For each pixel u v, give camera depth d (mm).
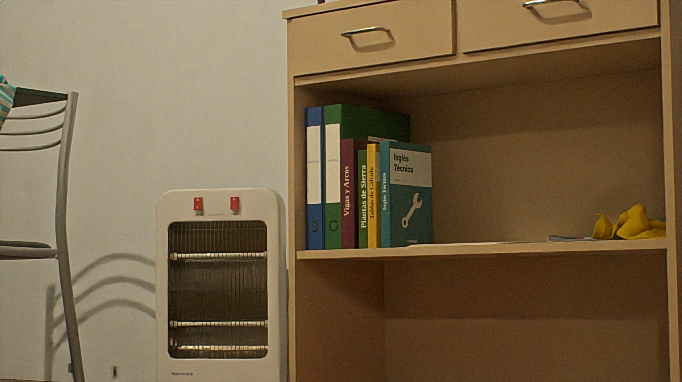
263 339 3162
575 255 2816
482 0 2615
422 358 3060
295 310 2883
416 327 3075
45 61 3987
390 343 3119
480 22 2615
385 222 2780
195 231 3204
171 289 3202
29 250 3193
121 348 3716
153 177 3671
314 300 2935
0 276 4068
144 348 3659
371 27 2740
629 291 2747
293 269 2891
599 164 2805
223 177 3506
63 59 3935
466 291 2995
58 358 3881
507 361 2919
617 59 2623
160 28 3684
